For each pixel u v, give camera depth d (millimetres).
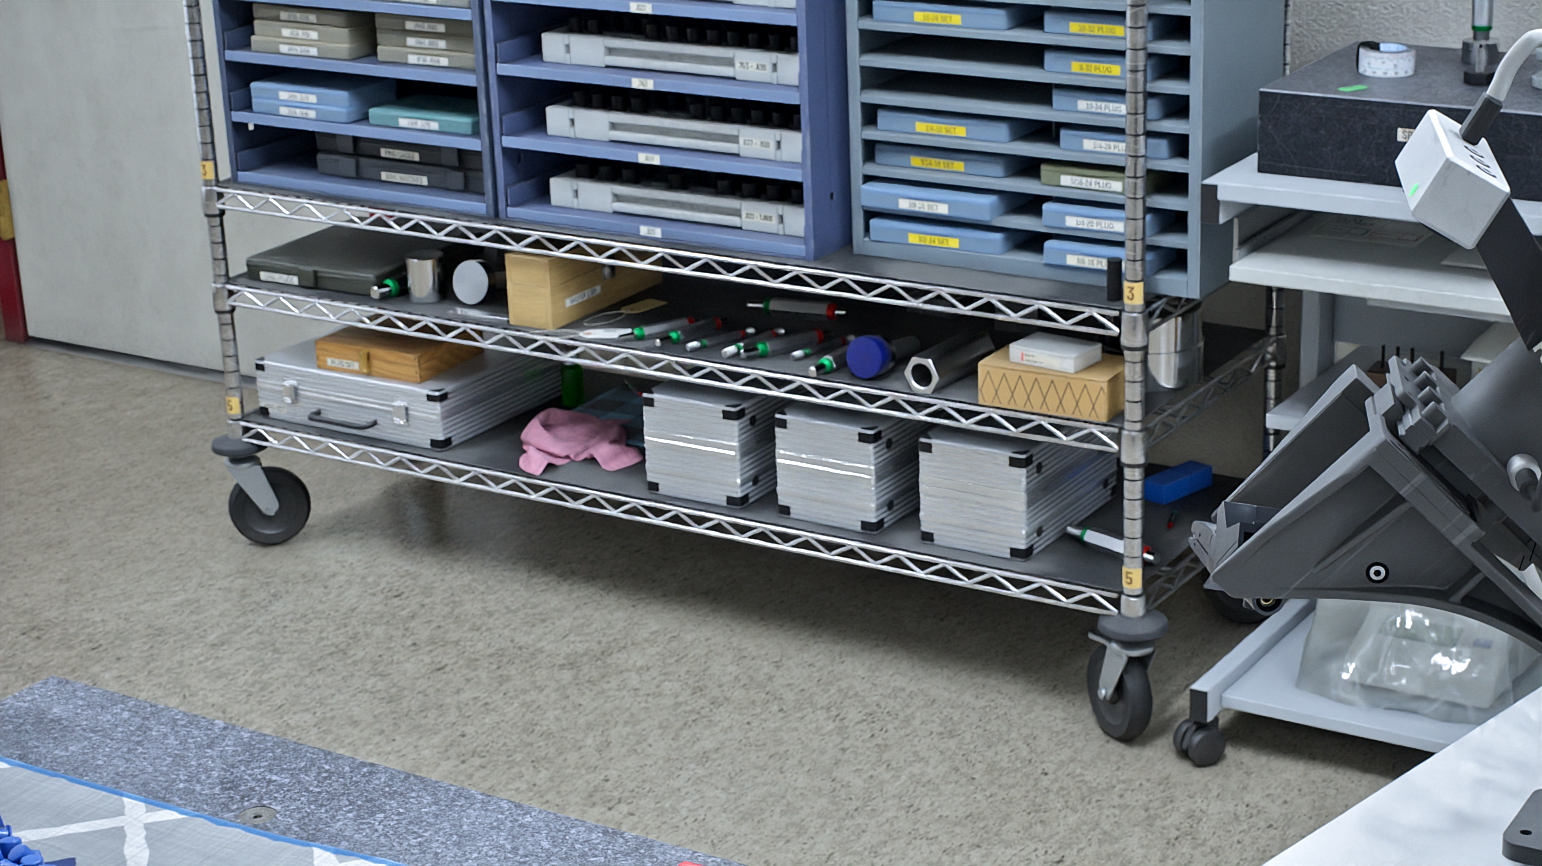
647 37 3691
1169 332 3454
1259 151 3201
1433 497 958
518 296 3847
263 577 4160
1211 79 3268
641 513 4354
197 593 4110
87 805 1493
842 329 3785
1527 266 975
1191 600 3937
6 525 4415
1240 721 3556
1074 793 3382
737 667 3778
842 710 3634
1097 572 3495
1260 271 3192
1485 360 3245
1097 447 3382
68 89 5095
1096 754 3482
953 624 3889
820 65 3504
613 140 3744
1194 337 3478
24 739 1579
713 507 3769
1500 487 975
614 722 3627
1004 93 3490
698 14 3544
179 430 4830
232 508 4246
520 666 3810
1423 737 3295
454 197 3892
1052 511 3583
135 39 4960
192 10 3996
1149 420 4056
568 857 1418
